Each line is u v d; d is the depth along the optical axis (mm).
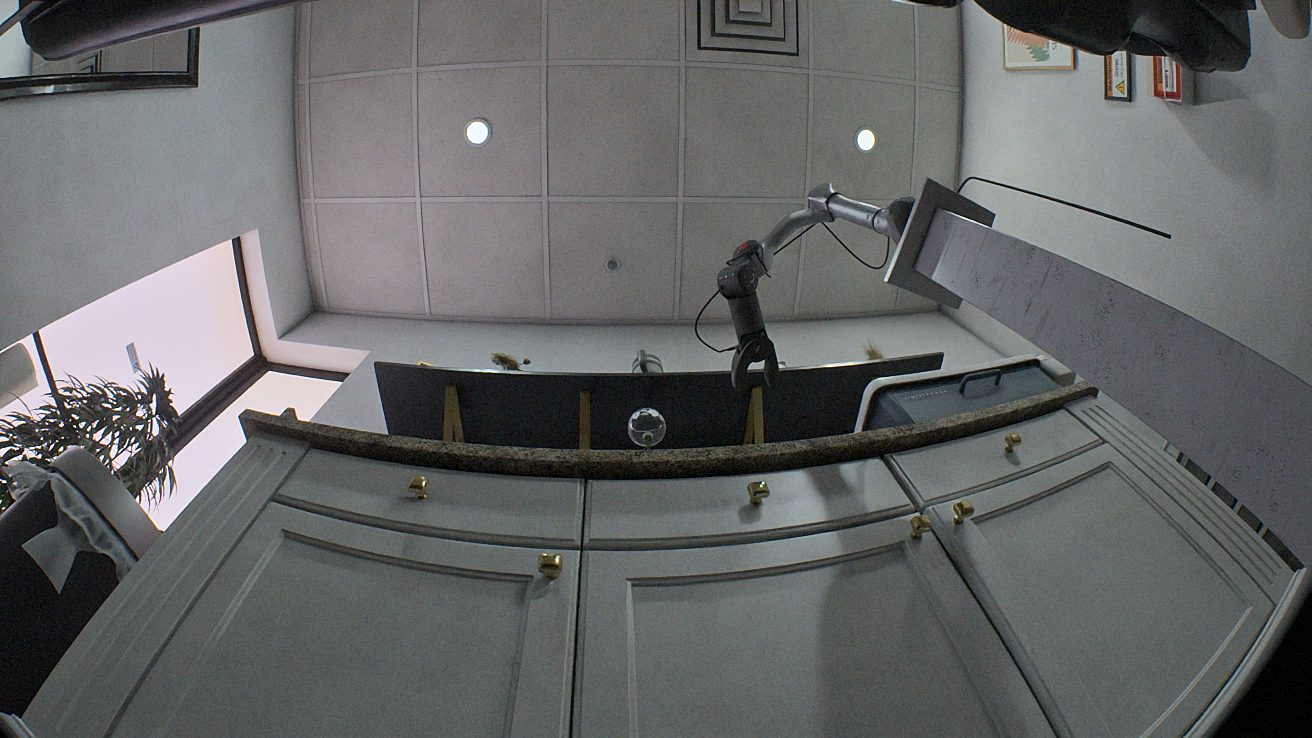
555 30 2223
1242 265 595
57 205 850
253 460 647
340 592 449
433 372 1407
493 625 444
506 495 670
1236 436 125
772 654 393
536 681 366
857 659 361
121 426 858
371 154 2339
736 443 1456
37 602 207
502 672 379
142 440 884
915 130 2298
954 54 2211
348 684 321
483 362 2092
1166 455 451
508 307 2498
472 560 537
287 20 2106
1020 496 522
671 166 2352
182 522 461
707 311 2500
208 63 1563
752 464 728
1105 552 349
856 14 2187
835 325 2420
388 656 373
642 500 665
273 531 512
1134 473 456
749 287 1066
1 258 615
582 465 726
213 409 1661
